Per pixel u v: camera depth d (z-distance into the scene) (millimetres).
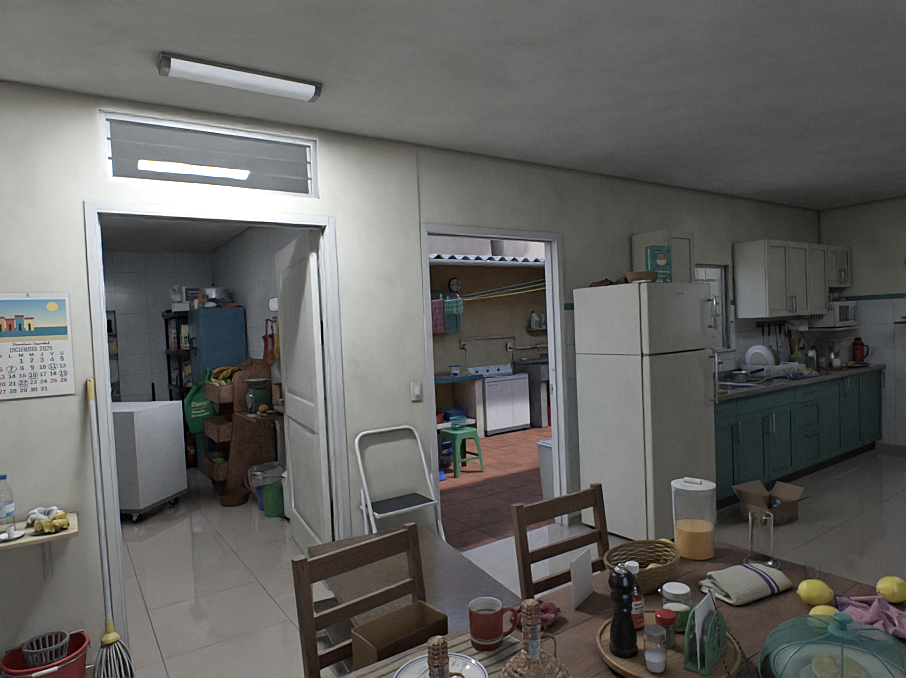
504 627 1432
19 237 2406
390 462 3404
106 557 2486
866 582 3129
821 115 3266
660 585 1576
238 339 6246
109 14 1927
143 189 2669
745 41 2334
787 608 1453
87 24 1980
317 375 3298
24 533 2217
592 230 4372
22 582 2414
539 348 8908
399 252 3432
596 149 3763
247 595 3334
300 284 3541
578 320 4114
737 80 2728
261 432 5554
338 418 3213
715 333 7544
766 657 1246
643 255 4529
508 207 3909
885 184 5186
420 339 3517
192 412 5869
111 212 2592
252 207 2950
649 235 4472
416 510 3506
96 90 2513
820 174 4707
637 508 3777
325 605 2802
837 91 2909
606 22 2143
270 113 2889
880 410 6003
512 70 2524
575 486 4272
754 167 4396
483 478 5663
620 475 3879
